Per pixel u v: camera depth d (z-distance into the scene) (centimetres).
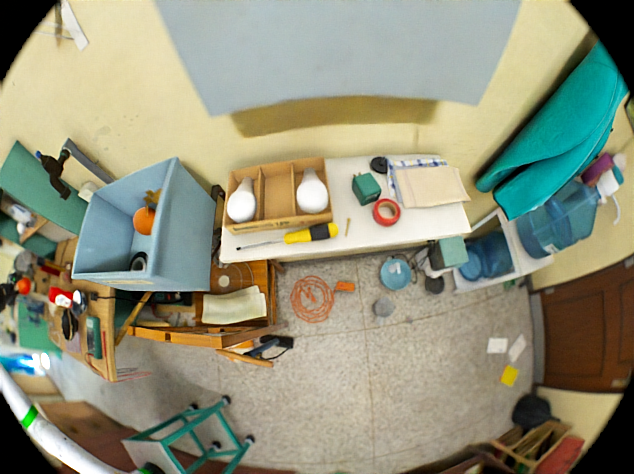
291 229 39.5
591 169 27.2
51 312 40.3
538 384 70.4
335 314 122.1
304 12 10.4
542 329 85.8
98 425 58.5
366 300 123.6
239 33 11.5
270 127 35.1
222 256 38.5
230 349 97.8
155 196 31.4
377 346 112.6
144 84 19.7
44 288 47.8
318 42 13.5
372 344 113.4
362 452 84.4
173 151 35.4
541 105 21.7
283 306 126.0
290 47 13.8
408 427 88.5
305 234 36.3
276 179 43.7
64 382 87.7
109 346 39.0
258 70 15.7
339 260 134.3
